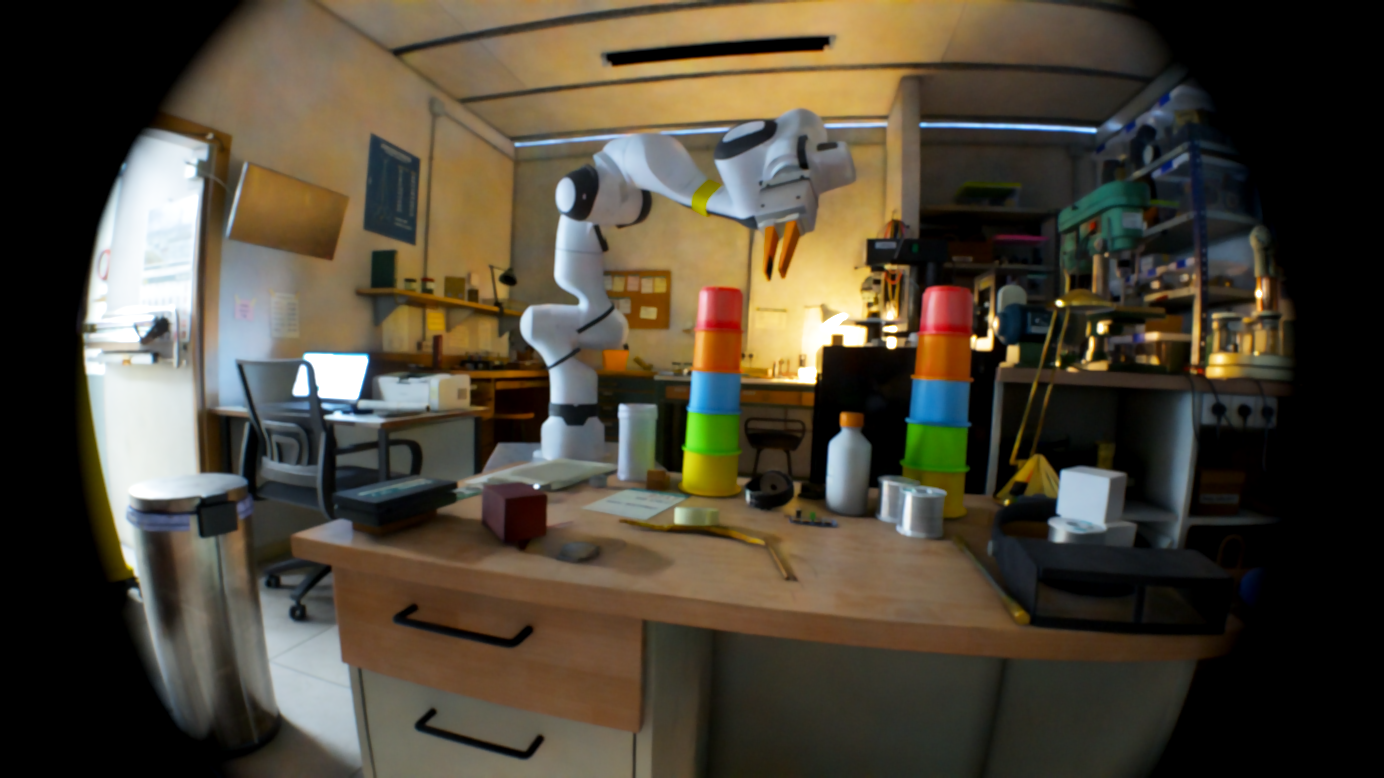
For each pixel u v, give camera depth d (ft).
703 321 2.714
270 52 6.484
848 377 4.743
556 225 13.275
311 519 8.042
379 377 7.049
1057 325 4.346
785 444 10.038
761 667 3.143
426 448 7.892
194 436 6.185
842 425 2.480
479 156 11.910
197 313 6.095
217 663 3.244
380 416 6.009
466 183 11.537
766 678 3.140
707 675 2.984
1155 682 1.509
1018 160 10.928
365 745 2.064
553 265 13.356
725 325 2.678
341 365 7.050
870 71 9.318
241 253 6.622
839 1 7.372
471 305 10.706
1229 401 3.989
